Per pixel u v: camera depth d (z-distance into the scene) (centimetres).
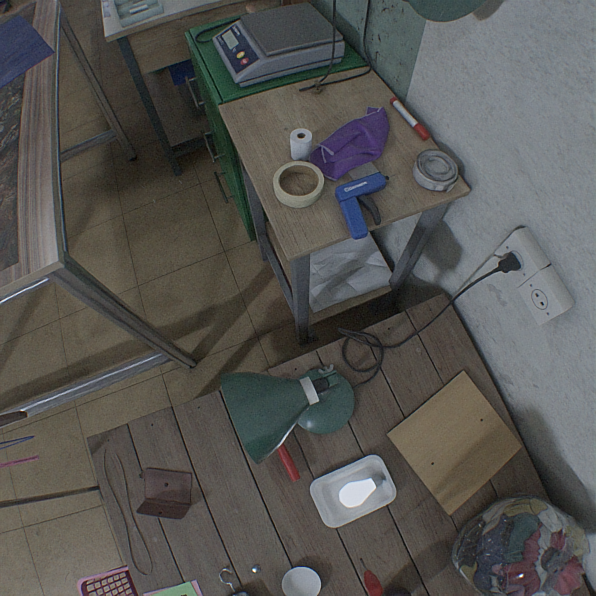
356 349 94.8
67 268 57.5
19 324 143.6
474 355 93.6
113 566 107.3
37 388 132.8
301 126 81.0
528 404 81.0
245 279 151.5
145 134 185.3
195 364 135.0
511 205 65.6
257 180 74.9
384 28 78.1
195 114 167.5
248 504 80.0
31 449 122.9
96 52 222.7
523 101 52.2
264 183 74.6
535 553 56.2
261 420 48.6
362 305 147.0
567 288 58.6
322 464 83.8
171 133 162.8
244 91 86.3
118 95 200.2
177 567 73.6
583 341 58.2
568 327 61.2
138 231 161.1
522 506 65.3
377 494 80.5
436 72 69.3
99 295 68.6
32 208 57.0
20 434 125.0
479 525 69.0
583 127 43.6
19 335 141.6
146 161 177.4
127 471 82.4
